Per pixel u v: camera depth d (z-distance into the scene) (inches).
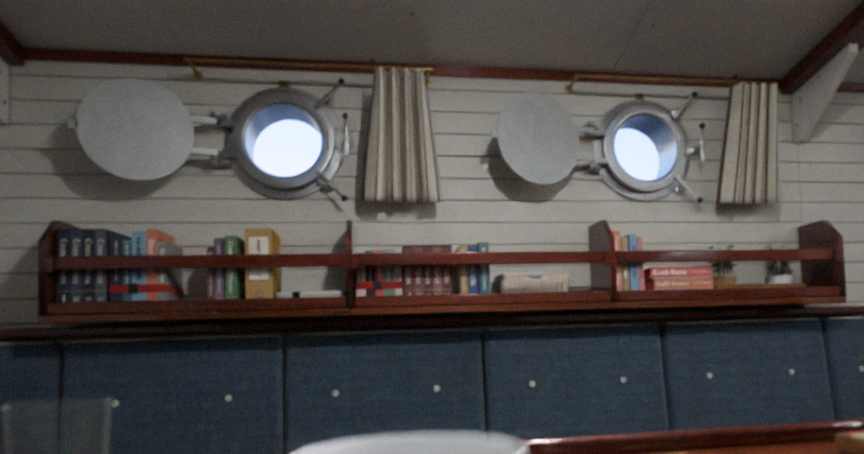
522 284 81.92
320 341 75.34
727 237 88.17
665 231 86.62
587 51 81.43
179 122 73.47
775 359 84.82
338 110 79.92
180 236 75.85
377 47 77.94
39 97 74.04
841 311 87.28
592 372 80.26
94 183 74.56
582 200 84.90
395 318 76.89
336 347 75.52
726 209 88.39
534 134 79.51
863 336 87.68
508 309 74.21
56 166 73.94
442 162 81.82
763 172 86.38
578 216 84.60
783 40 81.77
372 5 70.67
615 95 86.53
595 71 85.84
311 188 78.48
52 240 67.50
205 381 72.42
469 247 76.43
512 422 77.44
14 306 72.39
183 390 71.86
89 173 74.56
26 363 69.68
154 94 72.58
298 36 75.02
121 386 70.86
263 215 77.64
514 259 74.98
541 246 83.49
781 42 82.16
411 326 77.18
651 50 82.08
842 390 85.67
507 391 78.01
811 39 81.94
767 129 85.10
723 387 82.86
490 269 82.14
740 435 28.64
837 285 82.61
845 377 86.09
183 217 76.04
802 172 90.76
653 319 82.68
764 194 86.58
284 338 77.27
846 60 80.42
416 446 9.68
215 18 71.14
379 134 75.15
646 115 85.61
